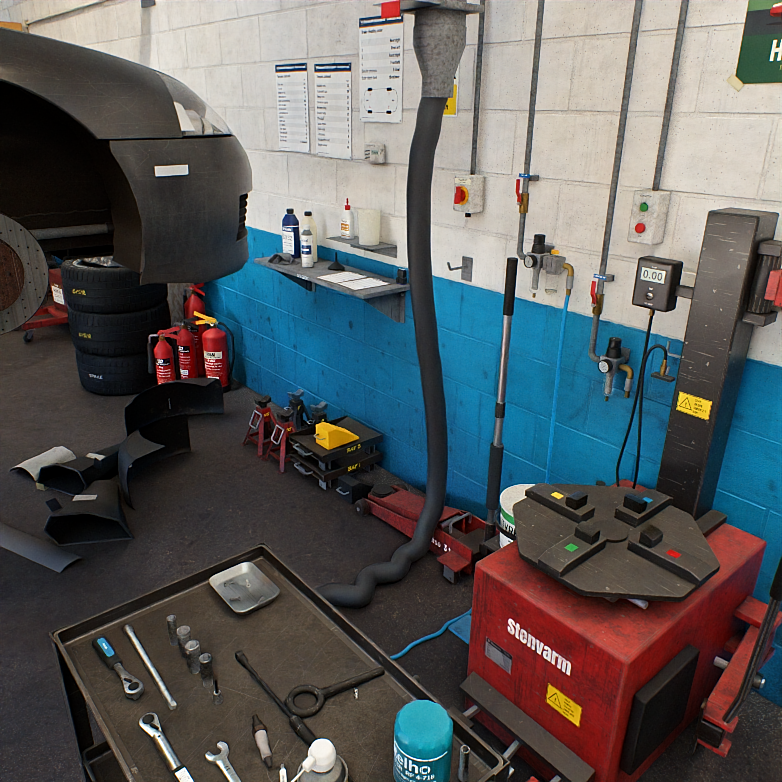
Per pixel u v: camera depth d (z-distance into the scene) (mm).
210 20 3923
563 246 2444
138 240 1959
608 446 2498
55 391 4595
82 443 3894
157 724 1154
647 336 2111
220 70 3971
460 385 3035
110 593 2699
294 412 3928
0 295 1715
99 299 4260
